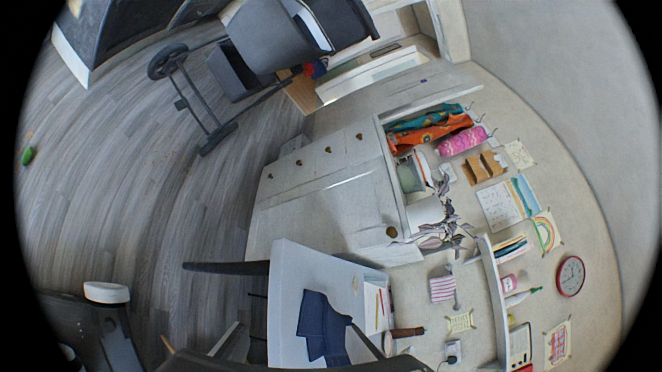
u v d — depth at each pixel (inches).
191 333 18.21
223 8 42.19
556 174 27.30
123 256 13.62
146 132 22.62
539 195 29.00
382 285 30.63
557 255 19.87
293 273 12.96
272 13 19.49
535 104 36.00
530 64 29.67
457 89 52.22
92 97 9.63
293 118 82.66
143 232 18.70
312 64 118.44
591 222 15.21
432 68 65.70
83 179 9.01
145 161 21.96
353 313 18.25
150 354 8.84
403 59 104.17
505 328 16.67
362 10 20.26
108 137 14.31
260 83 48.82
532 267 23.13
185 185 29.77
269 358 8.24
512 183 34.82
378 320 23.61
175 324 16.60
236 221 39.61
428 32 93.41
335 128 72.95
